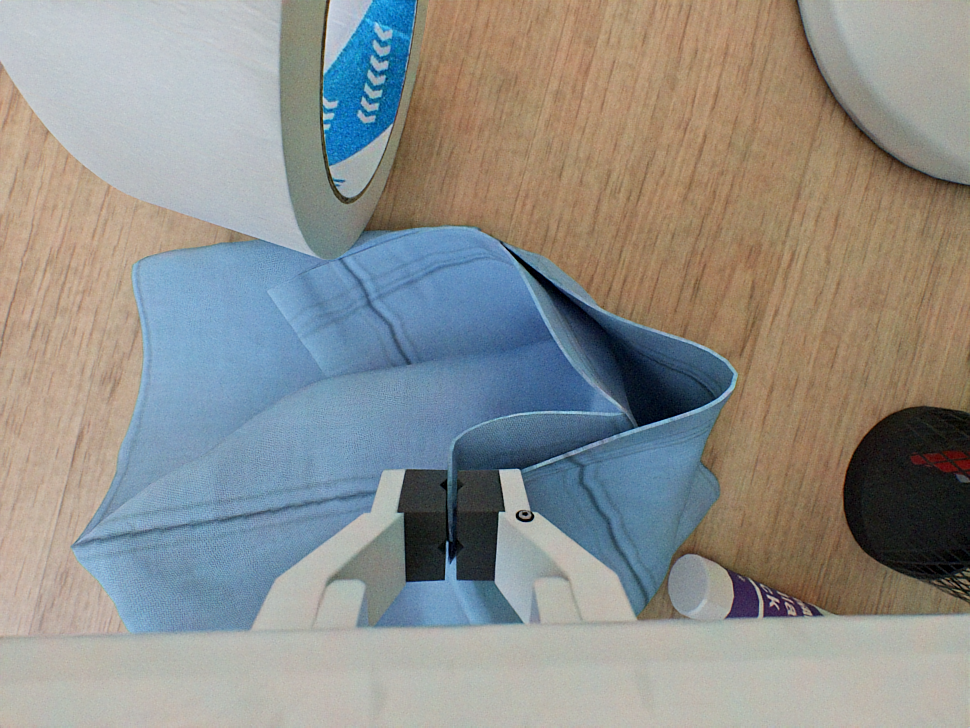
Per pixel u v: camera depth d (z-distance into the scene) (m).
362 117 0.148
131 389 0.161
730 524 0.194
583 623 0.052
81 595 0.163
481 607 0.114
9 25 0.068
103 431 0.161
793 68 0.187
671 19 0.179
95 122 0.079
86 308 0.158
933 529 0.205
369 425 0.139
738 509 0.194
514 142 0.174
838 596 0.203
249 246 0.151
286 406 0.139
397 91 0.148
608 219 0.180
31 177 0.154
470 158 0.172
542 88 0.174
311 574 0.065
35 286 0.156
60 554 0.161
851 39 0.170
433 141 0.170
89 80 0.073
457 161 0.172
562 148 0.176
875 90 0.173
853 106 0.183
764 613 0.172
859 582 0.204
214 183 0.087
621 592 0.064
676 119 0.182
